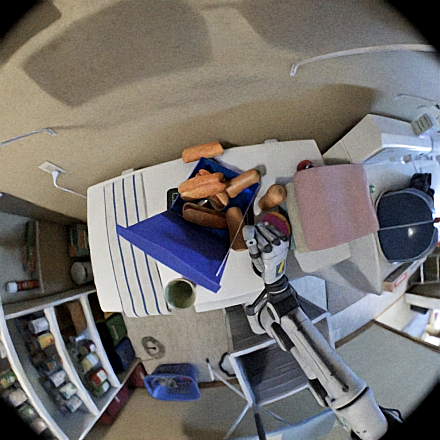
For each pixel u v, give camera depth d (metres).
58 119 0.286
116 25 0.141
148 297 0.495
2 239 0.497
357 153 0.453
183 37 0.211
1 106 0.134
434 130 0.249
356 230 0.325
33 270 0.659
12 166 0.318
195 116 0.476
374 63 0.223
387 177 0.485
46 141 0.329
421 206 0.268
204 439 0.480
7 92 0.121
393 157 0.405
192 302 0.382
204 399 0.898
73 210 0.919
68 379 0.451
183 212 0.427
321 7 0.121
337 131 0.652
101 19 0.117
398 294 1.165
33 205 0.634
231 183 0.480
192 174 0.515
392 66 0.201
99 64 0.208
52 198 0.663
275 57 0.280
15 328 0.401
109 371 0.745
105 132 0.420
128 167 0.668
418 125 0.299
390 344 0.684
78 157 0.475
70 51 0.145
